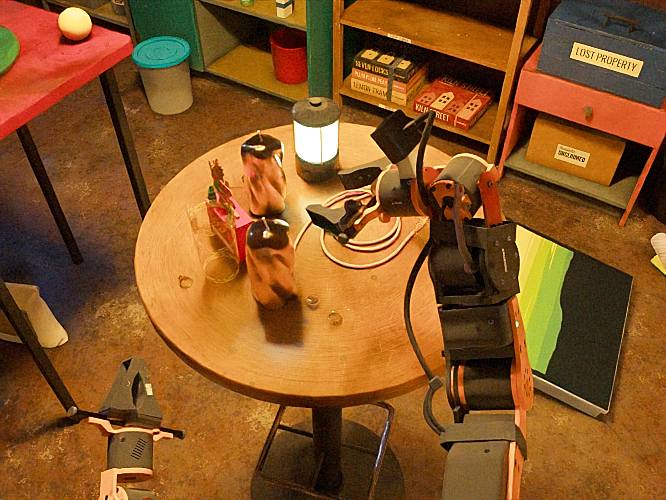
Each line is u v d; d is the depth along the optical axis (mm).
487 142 2706
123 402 785
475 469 587
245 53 3276
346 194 1084
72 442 1886
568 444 1879
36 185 2716
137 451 755
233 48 3307
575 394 1895
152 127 3007
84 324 2196
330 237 1021
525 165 2631
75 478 1808
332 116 1031
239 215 950
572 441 1886
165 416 1949
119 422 777
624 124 2228
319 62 2840
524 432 648
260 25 3426
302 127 1042
